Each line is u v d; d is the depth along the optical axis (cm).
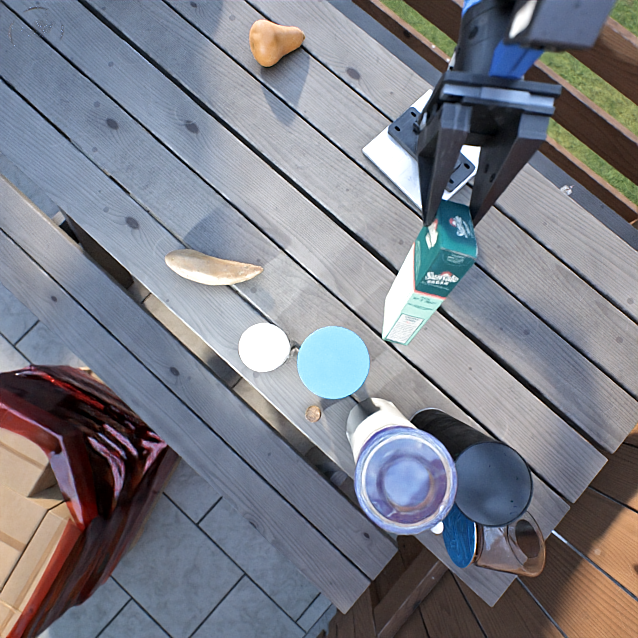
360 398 53.3
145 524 122.1
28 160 57.2
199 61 59.1
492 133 27.1
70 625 118.6
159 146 57.5
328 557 79.9
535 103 23.1
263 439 82.7
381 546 80.2
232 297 54.8
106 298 86.2
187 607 119.3
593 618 53.8
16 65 59.0
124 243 55.7
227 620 118.9
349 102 58.4
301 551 80.1
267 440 82.6
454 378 53.6
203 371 84.3
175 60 59.1
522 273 55.4
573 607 57.2
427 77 92.6
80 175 56.9
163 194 56.6
